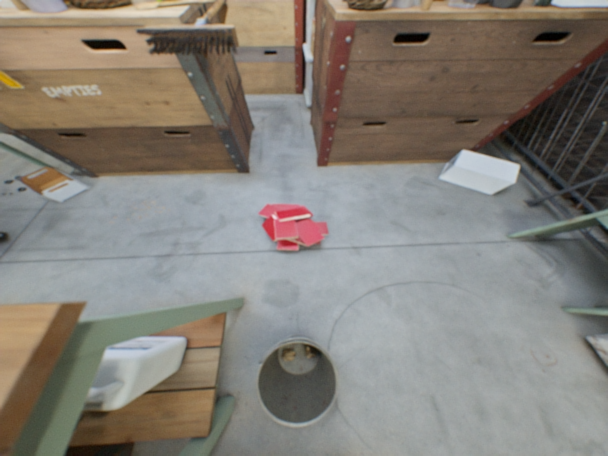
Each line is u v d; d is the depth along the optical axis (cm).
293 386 66.2
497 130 114.6
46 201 121.8
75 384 23.3
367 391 72.3
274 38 157.8
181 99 83.2
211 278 95.4
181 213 117.2
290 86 196.0
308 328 83.6
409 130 111.8
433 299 90.5
